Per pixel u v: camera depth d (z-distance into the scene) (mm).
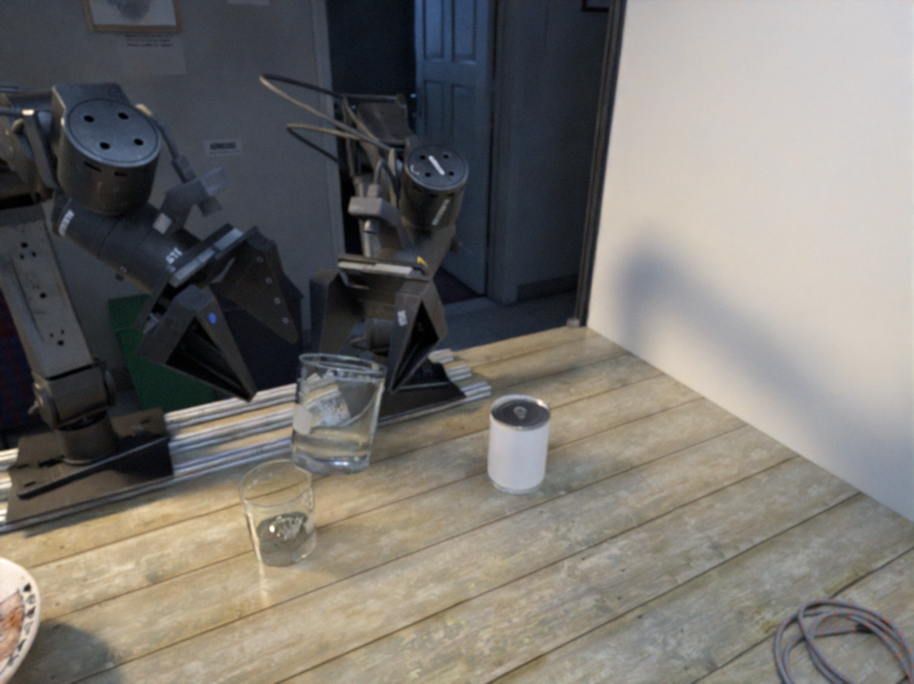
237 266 550
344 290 607
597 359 1159
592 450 904
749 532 757
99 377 761
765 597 669
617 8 1008
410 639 618
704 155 939
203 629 625
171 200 454
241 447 867
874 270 753
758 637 624
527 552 724
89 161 401
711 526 766
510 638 620
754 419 959
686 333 1048
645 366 1137
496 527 760
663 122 996
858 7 708
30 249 686
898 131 698
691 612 651
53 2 1946
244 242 536
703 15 890
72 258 2271
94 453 803
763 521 775
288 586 675
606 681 580
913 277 716
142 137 425
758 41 824
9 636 539
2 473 841
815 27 755
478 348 1194
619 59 1052
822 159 781
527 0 2720
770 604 661
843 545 740
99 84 424
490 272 3406
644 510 790
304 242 2687
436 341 583
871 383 785
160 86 2182
